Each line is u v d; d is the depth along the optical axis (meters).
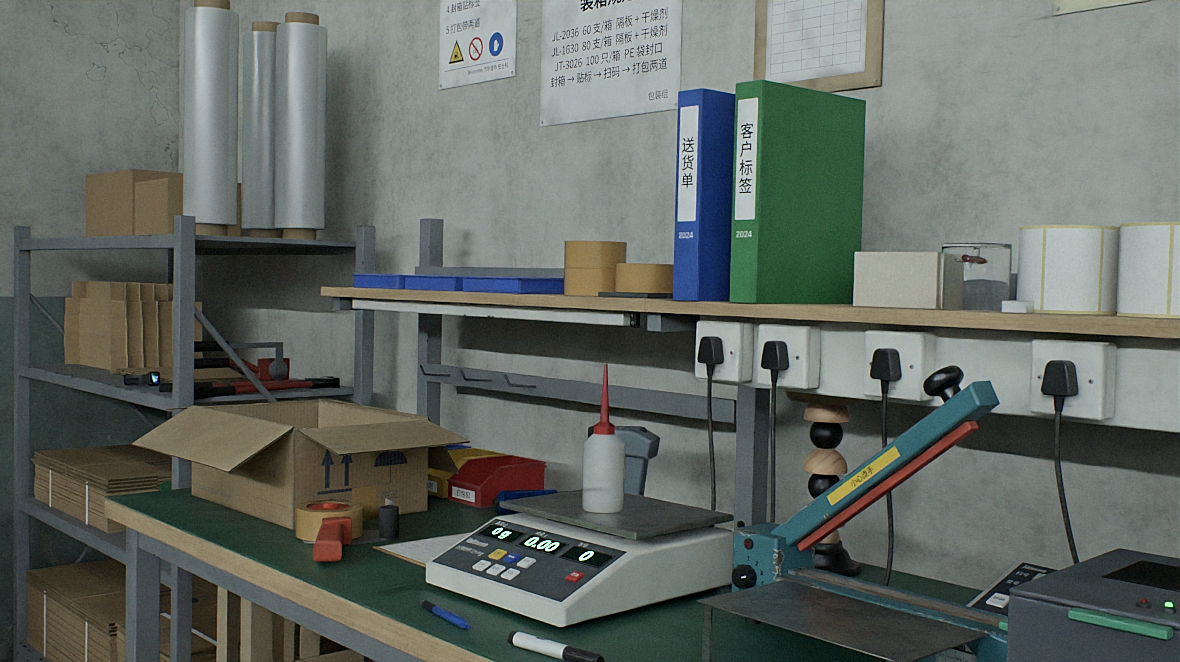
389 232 3.027
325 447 1.932
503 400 2.679
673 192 2.273
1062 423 1.700
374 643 1.603
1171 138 1.583
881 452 1.376
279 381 2.921
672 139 2.274
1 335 3.659
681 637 1.447
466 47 2.763
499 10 2.668
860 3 1.940
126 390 2.845
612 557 1.527
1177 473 1.582
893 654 1.175
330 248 3.028
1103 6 1.645
